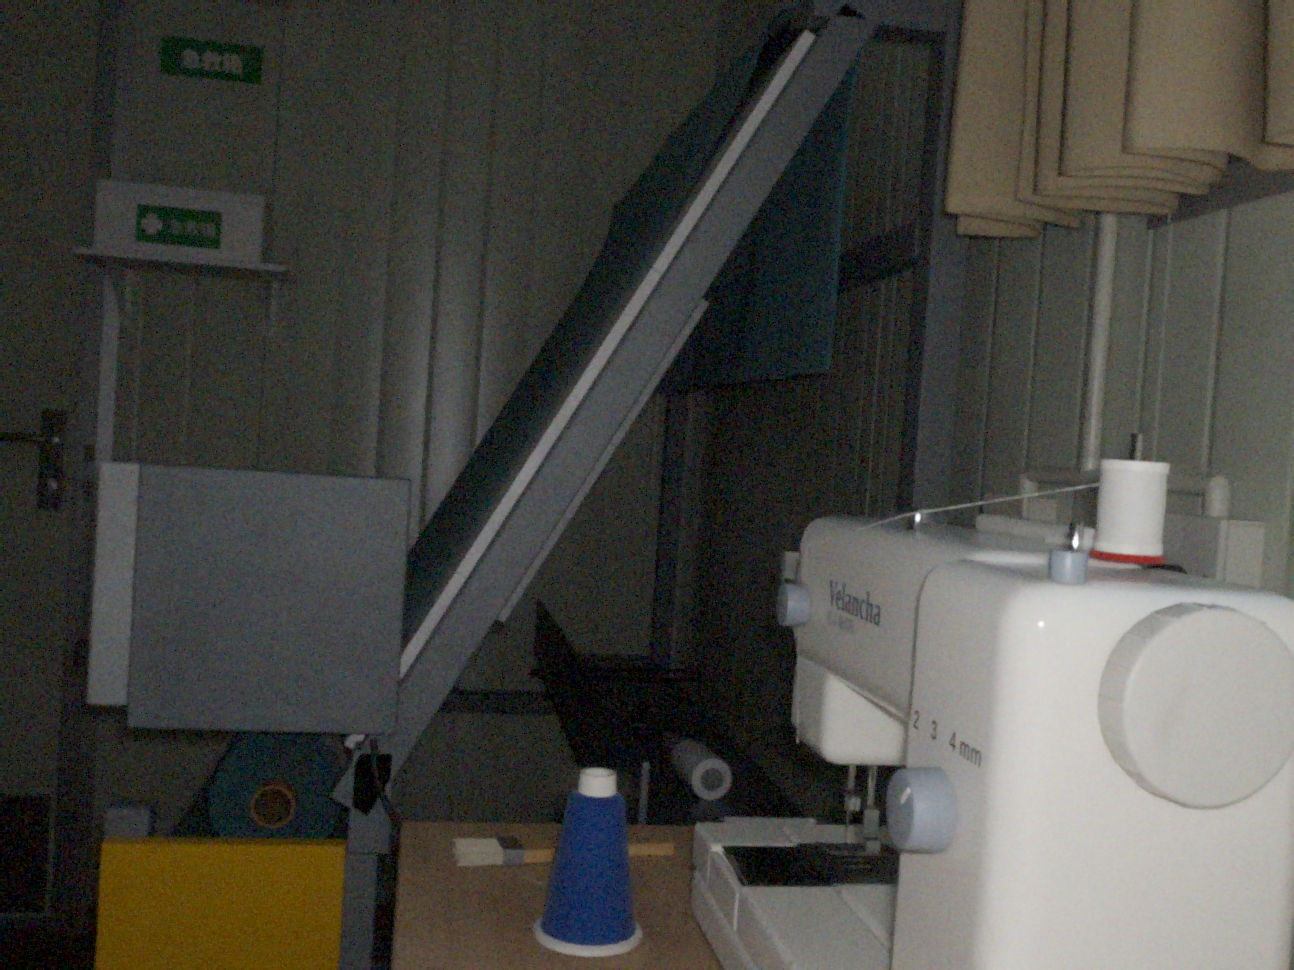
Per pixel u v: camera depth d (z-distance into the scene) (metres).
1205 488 0.900
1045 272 1.195
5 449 2.502
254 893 1.157
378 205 2.586
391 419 2.608
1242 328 0.898
